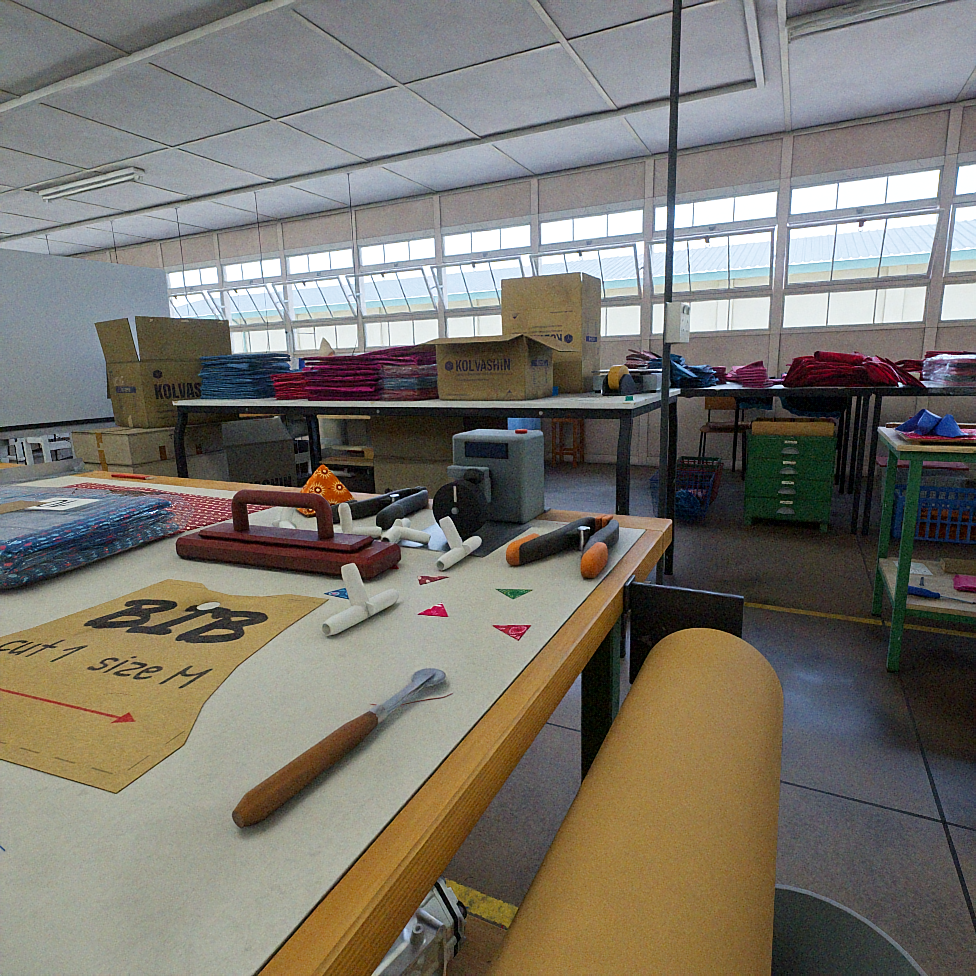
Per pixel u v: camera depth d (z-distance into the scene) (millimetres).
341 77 4096
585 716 769
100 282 3628
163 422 3290
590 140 5397
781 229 5467
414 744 323
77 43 3588
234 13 3329
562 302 2756
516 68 4039
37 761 317
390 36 3604
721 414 6009
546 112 4764
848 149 5154
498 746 322
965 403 5141
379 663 412
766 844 327
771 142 5385
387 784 293
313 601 523
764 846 324
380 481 3186
